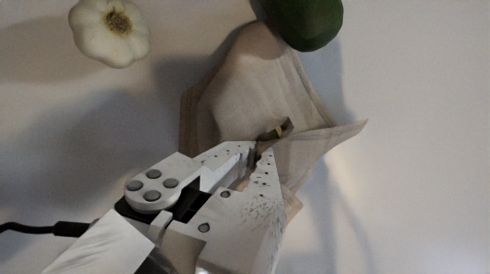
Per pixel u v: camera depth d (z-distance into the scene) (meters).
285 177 0.217
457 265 0.262
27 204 0.233
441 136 0.247
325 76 0.236
